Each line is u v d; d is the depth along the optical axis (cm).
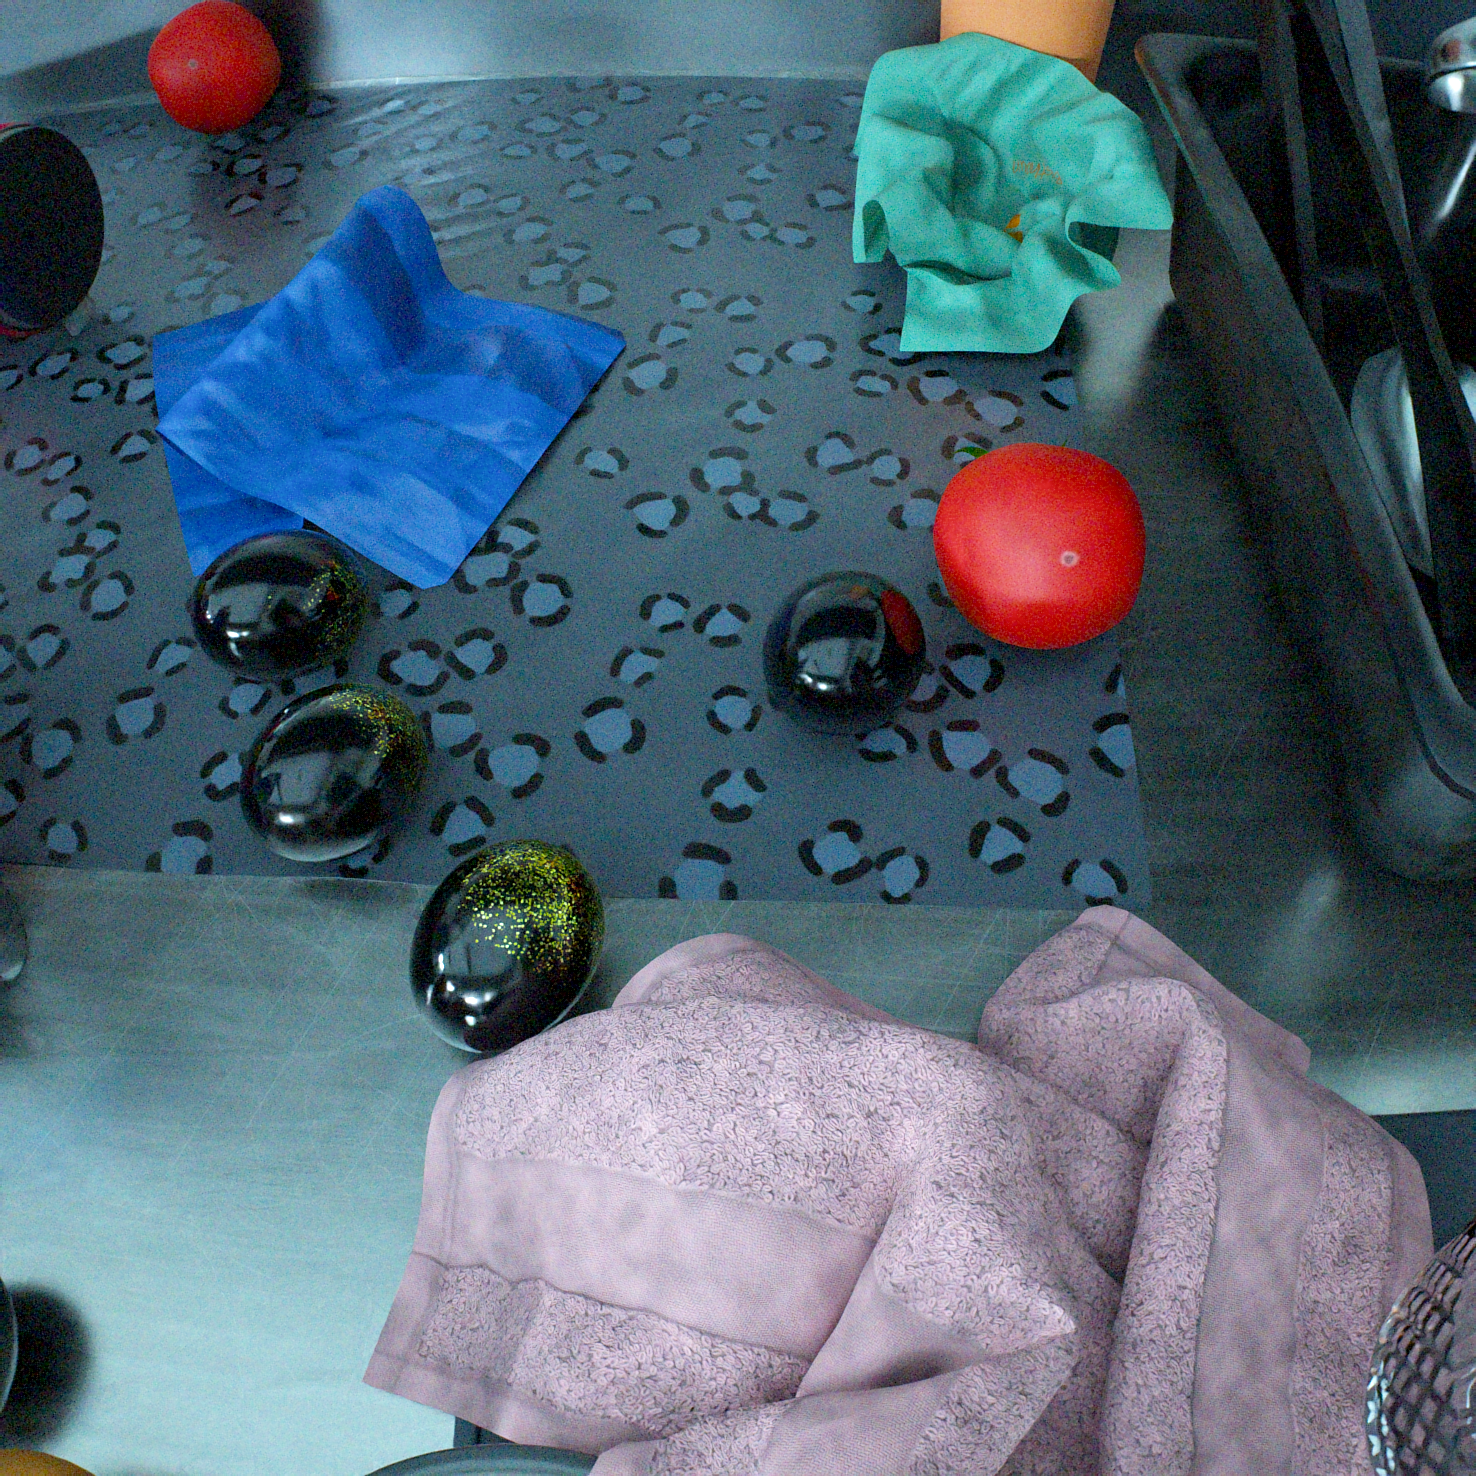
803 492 45.7
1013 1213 25.1
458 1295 30.4
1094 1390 27.6
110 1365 30.0
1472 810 31.8
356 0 57.9
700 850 38.3
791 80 60.6
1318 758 39.9
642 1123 28.0
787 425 47.5
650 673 41.6
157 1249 31.8
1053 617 38.0
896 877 37.8
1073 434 47.3
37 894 37.4
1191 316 48.2
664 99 59.7
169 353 50.0
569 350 48.7
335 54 60.4
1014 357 49.6
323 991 35.9
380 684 41.4
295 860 36.0
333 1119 33.9
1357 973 36.0
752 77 60.8
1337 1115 29.6
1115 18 57.5
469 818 38.8
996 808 39.0
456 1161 31.6
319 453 44.8
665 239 53.5
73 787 39.3
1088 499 37.2
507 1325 28.6
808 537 44.6
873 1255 25.9
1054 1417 28.2
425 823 38.7
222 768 39.7
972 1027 35.4
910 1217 25.6
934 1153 26.2
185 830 38.6
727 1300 26.0
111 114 61.2
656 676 41.6
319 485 43.5
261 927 37.0
